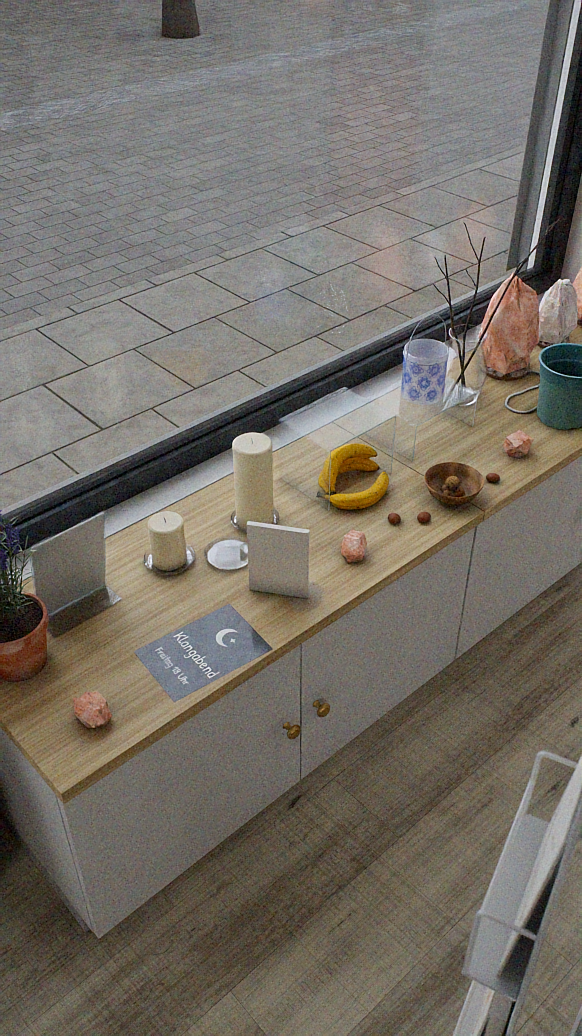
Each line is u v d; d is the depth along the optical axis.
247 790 1.889
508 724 2.230
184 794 1.728
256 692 1.730
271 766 1.911
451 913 1.867
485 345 2.389
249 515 1.903
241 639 1.697
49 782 1.472
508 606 2.378
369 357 2.396
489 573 2.198
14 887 1.912
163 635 1.706
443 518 1.970
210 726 1.677
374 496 1.986
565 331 2.498
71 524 1.943
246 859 1.957
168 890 1.905
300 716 1.900
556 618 2.506
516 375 2.403
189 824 1.794
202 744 1.687
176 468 2.078
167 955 1.803
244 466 1.826
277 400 2.234
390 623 1.971
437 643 2.186
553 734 2.207
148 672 1.636
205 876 1.928
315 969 1.781
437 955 1.802
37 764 1.488
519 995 0.578
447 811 2.045
